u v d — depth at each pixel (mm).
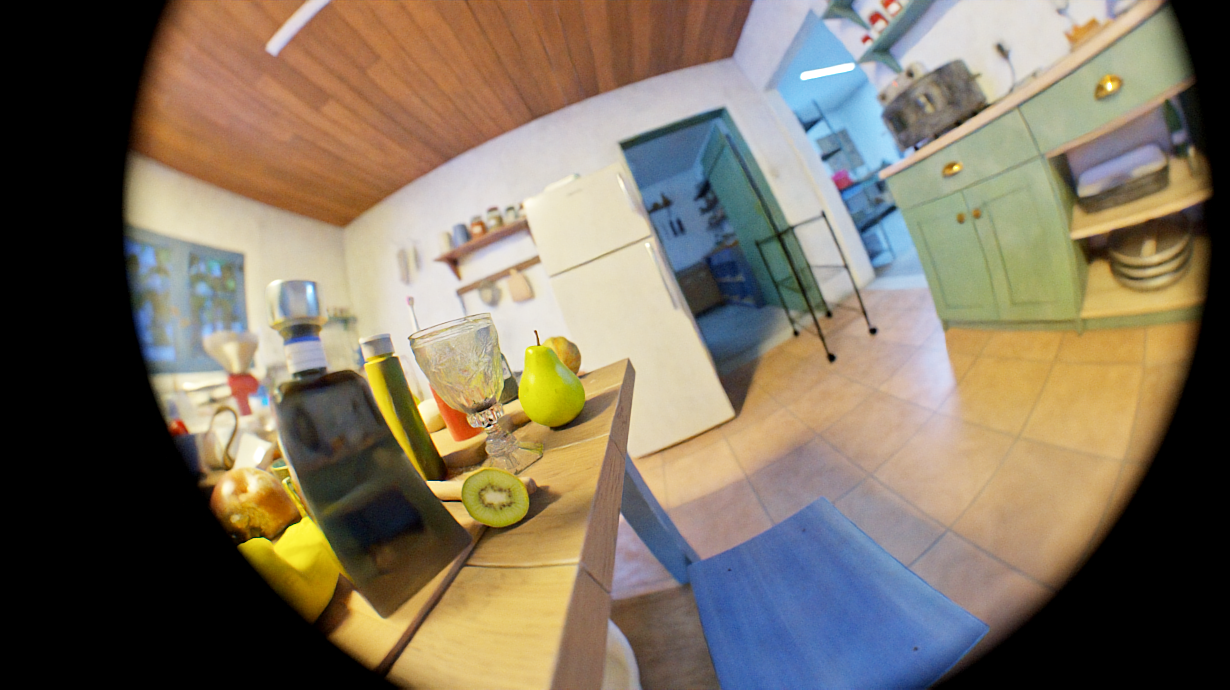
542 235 1361
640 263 1366
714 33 2121
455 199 2026
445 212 1992
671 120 2325
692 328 1307
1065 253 323
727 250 3532
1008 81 575
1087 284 280
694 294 4377
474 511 90
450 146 1940
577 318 1278
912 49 972
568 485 141
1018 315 506
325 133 1008
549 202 1404
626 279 1342
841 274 2111
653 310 1316
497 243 1973
